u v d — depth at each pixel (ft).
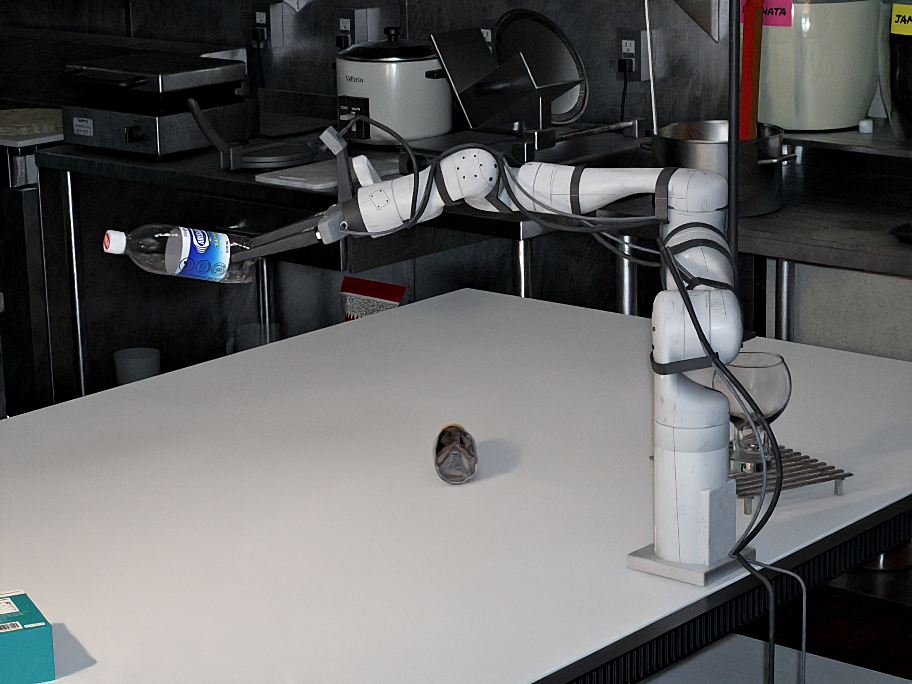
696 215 10.100
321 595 8.982
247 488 10.346
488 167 10.407
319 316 19.509
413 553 9.439
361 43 17.235
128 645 8.512
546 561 9.308
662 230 10.162
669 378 8.886
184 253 10.584
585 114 17.125
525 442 10.952
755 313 16.451
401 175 16.030
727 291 8.945
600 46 16.901
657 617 8.677
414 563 9.320
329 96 18.620
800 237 13.495
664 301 8.886
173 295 19.007
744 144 13.972
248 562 9.377
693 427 8.928
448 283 18.418
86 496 10.284
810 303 16.119
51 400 18.223
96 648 8.490
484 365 12.379
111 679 8.195
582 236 17.381
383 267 18.876
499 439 11.011
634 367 12.267
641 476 10.389
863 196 14.700
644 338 12.881
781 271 15.968
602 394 11.756
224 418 11.476
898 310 15.646
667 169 10.222
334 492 10.260
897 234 13.191
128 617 8.795
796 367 12.192
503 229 14.435
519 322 13.318
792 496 10.058
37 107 18.906
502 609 8.789
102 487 10.409
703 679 12.700
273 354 12.715
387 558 9.386
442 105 17.115
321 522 9.855
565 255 17.533
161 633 8.623
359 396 11.823
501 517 9.866
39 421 11.498
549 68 15.950
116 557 9.473
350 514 9.952
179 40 20.000
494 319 13.404
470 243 16.407
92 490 10.368
